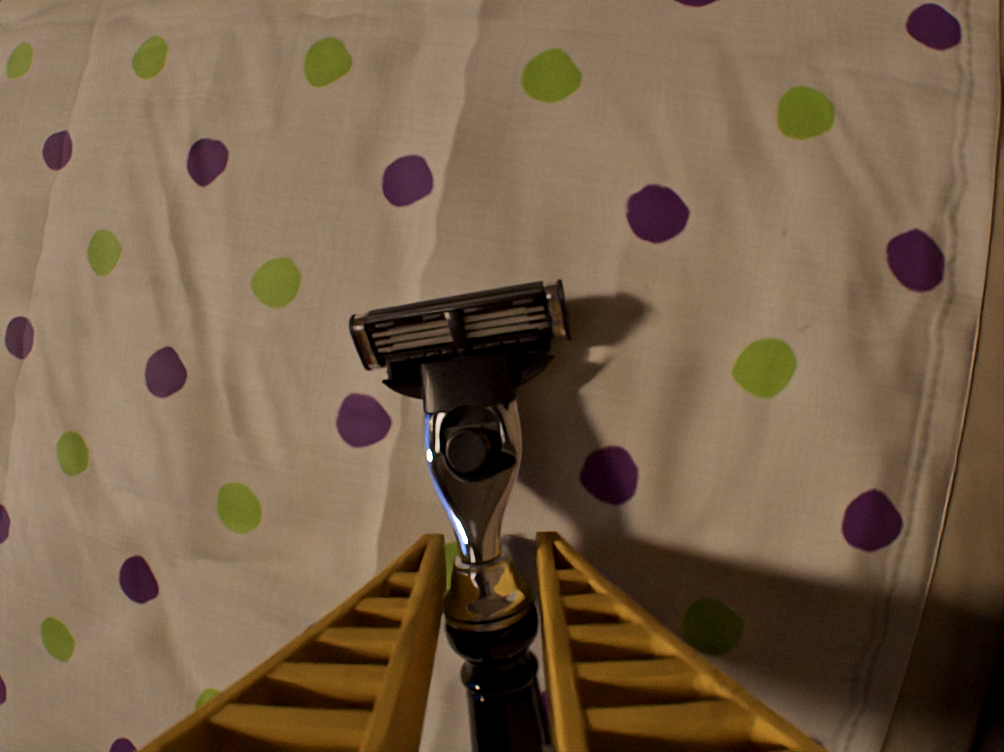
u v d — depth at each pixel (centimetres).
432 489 11.4
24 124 13.5
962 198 9.9
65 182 13.2
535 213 11.2
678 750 5.4
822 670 10.1
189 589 12.3
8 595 13.2
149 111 12.8
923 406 9.9
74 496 12.9
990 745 9.6
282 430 12.0
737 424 10.5
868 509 10.0
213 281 12.4
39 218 13.4
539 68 11.2
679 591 10.6
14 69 13.7
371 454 11.6
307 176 12.1
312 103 12.1
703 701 5.6
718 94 10.6
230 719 5.4
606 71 11.0
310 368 11.9
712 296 10.6
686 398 10.6
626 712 5.5
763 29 10.5
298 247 12.0
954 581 9.8
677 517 10.6
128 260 12.8
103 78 13.1
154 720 12.4
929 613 9.8
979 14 9.8
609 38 10.9
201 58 12.6
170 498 12.4
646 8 10.9
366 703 6.2
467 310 10.1
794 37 10.4
